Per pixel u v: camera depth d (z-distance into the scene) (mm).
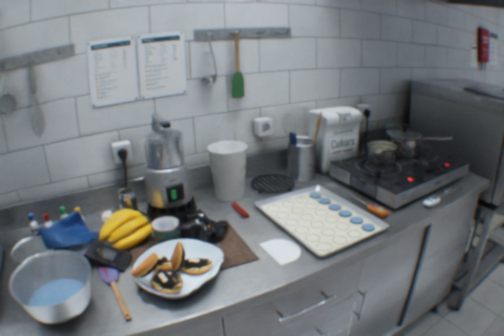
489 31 2345
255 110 1501
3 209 1072
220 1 1277
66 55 1062
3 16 892
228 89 1413
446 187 1388
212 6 1269
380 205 1277
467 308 1755
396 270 1314
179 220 1179
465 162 1457
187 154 1413
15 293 671
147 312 785
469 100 1532
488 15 2287
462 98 1570
